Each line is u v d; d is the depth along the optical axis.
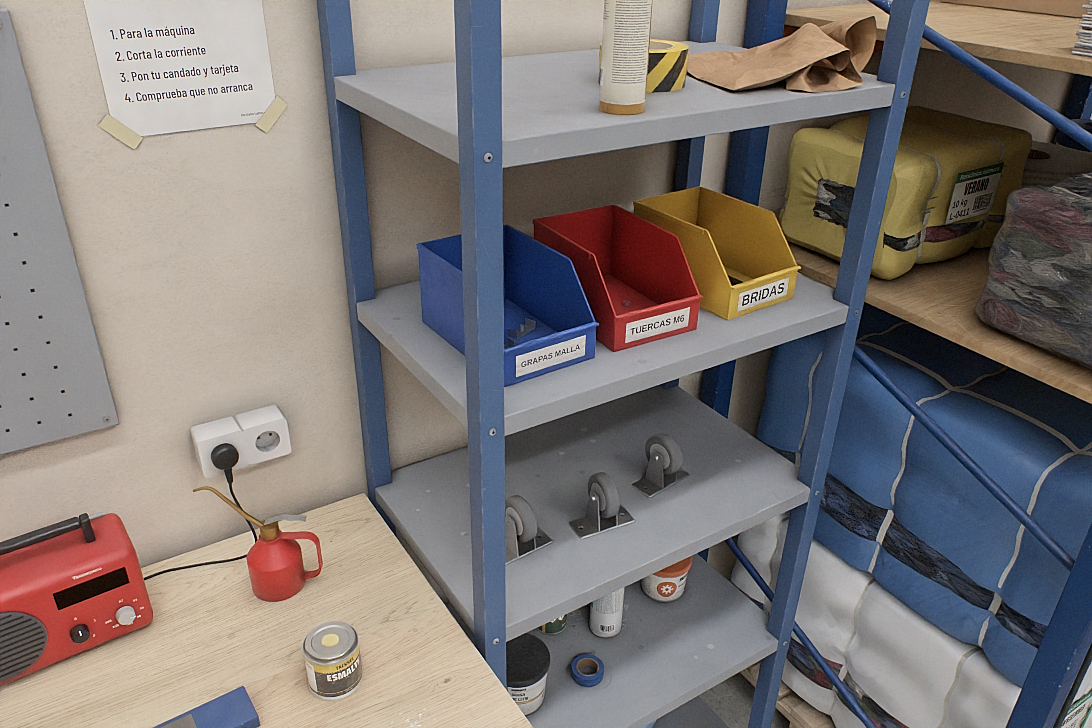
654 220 1.371
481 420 1.031
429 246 1.226
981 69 1.231
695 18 1.477
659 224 1.364
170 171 1.146
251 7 1.114
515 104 1.034
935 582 1.628
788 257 1.355
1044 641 1.357
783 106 1.085
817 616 1.933
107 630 1.195
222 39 1.111
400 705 1.131
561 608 1.278
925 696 1.727
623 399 1.783
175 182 1.155
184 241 1.195
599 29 1.411
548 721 1.536
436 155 1.348
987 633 1.565
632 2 0.934
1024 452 1.432
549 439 1.649
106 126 1.081
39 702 1.126
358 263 1.304
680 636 1.716
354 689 1.147
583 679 1.595
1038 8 1.599
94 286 1.155
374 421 1.445
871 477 1.699
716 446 1.637
